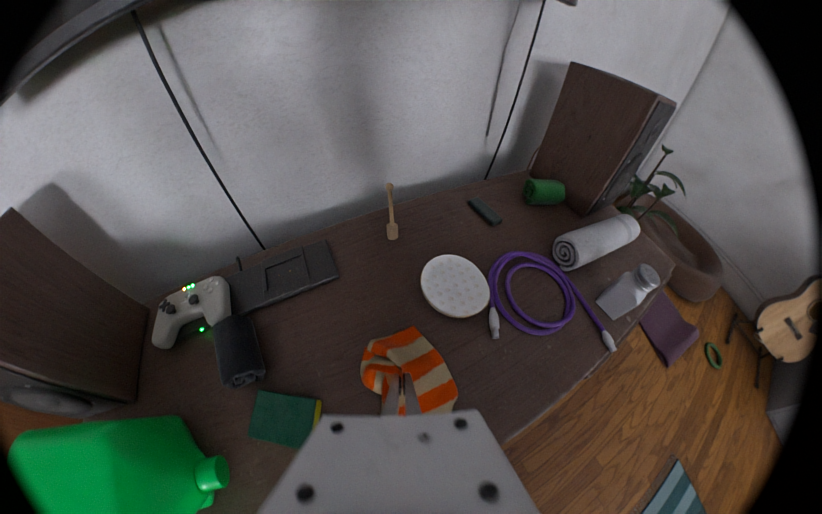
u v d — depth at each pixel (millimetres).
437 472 62
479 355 271
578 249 294
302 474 62
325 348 284
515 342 277
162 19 129
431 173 524
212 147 281
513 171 640
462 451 72
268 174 362
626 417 551
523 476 509
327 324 305
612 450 498
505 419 222
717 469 314
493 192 473
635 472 433
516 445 569
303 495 51
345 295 331
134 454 108
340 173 427
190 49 173
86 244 247
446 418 96
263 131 304
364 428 92
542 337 278
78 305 175
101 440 92
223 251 431
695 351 624
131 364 238
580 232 313
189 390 243
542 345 271
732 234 690
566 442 548
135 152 218
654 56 413
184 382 249
